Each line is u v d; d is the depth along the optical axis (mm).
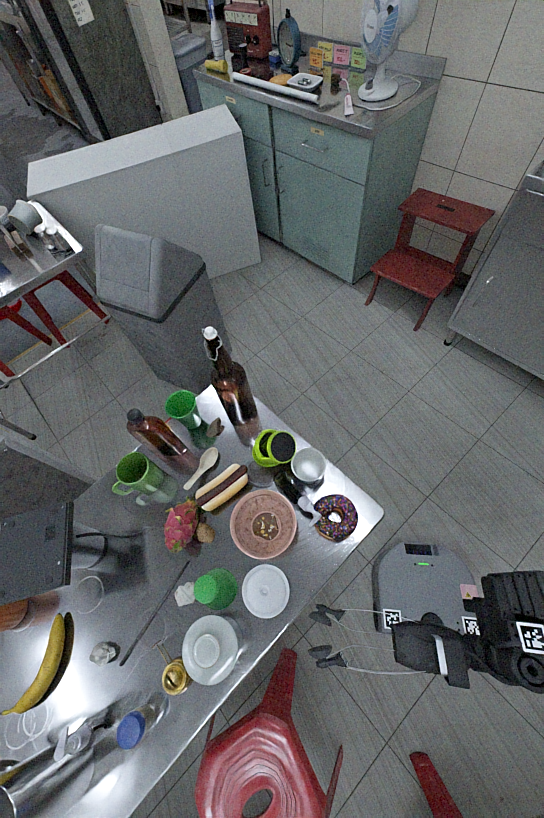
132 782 597
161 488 850
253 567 734
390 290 2060
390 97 1435
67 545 631
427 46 1421
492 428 1570
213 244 2124
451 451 1545
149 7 2549
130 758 612
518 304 1371
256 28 1712
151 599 730
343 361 1859
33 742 643
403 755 1101
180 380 1799
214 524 790
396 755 1105
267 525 765
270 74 1712
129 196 1757
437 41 1388
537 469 1459
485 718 1118
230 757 818
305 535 751
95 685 670
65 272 1959
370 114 1395
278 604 651
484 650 466
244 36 1778
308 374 1848
